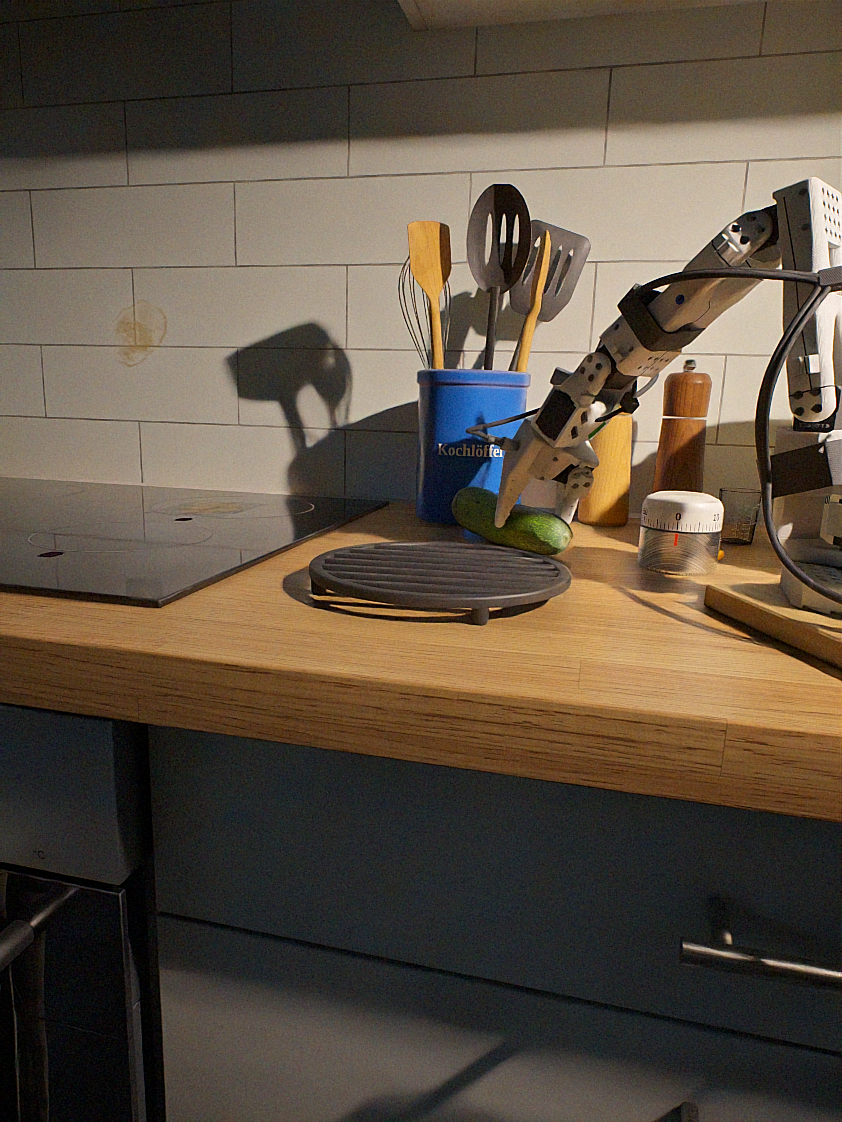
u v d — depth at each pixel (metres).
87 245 1.004
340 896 0.429
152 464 1.045
